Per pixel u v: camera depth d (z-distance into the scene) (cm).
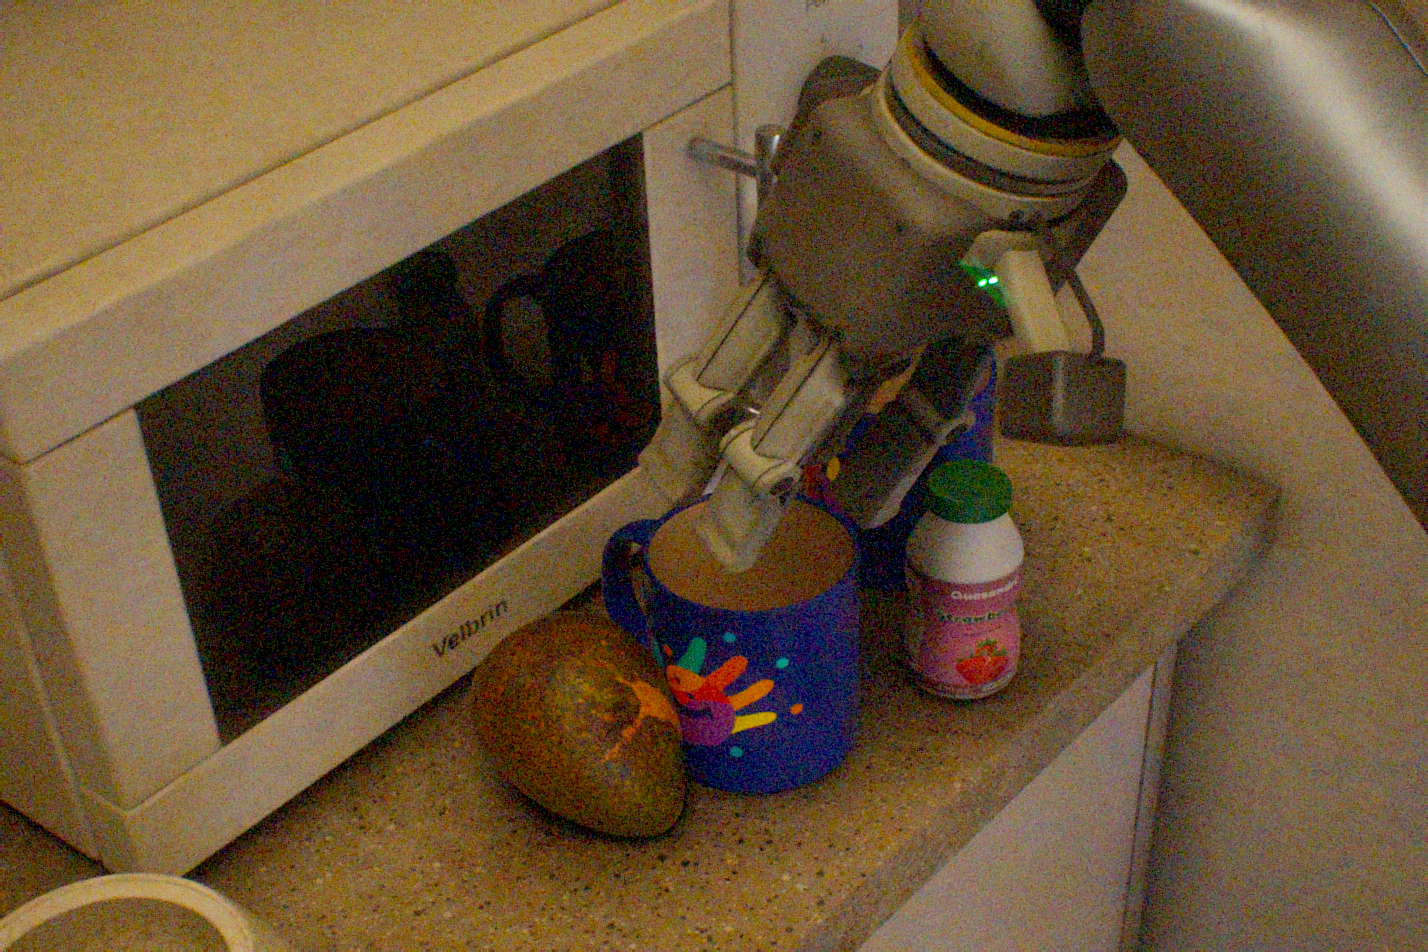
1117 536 98.9
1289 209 49.6
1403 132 48.9
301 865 83.7
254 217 72.0
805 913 80.8
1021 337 57.7
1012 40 53.0
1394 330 49.0
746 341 63.6
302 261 73.6
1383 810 108.7
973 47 53.8
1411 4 85.0
